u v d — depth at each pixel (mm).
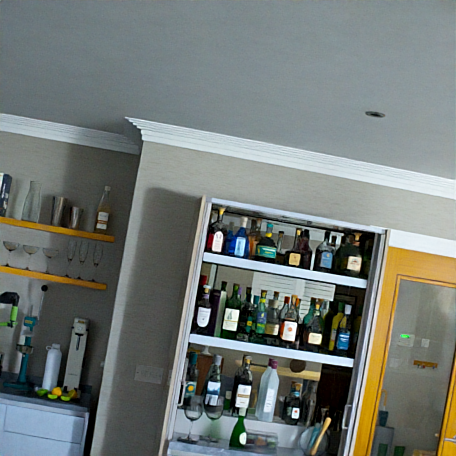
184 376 4269
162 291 4569
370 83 2920
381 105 3217
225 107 3777
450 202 4789
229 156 4640
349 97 3182
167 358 4559
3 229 5120
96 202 5196
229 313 4302
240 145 4600
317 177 4697
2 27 2963
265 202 4655
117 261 5199
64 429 4640
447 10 2059
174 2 2389
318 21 2343
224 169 4634
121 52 3077
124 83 3615
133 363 4535
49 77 3732
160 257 4574
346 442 4259
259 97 3456
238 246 4313
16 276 5119
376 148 4134
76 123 4949
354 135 3906
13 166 5141
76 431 4648
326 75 2920
